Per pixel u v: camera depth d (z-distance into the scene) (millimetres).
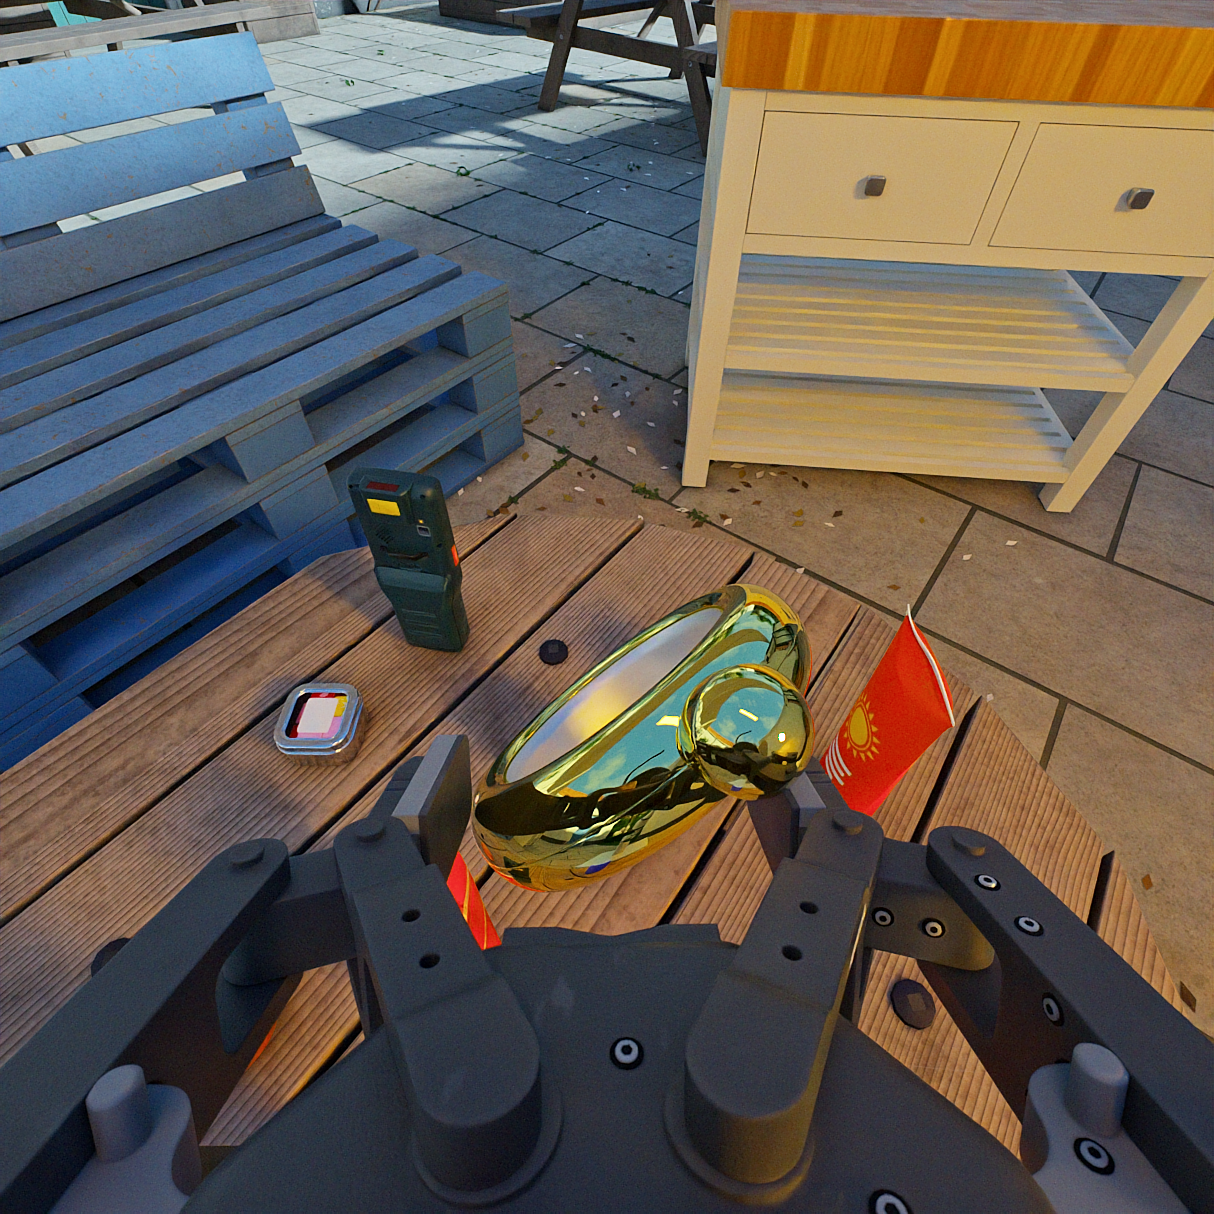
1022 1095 87
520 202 2878
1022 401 1677
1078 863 476
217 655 584
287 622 611
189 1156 73
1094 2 1035
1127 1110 70
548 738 200
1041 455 1526
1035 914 93
